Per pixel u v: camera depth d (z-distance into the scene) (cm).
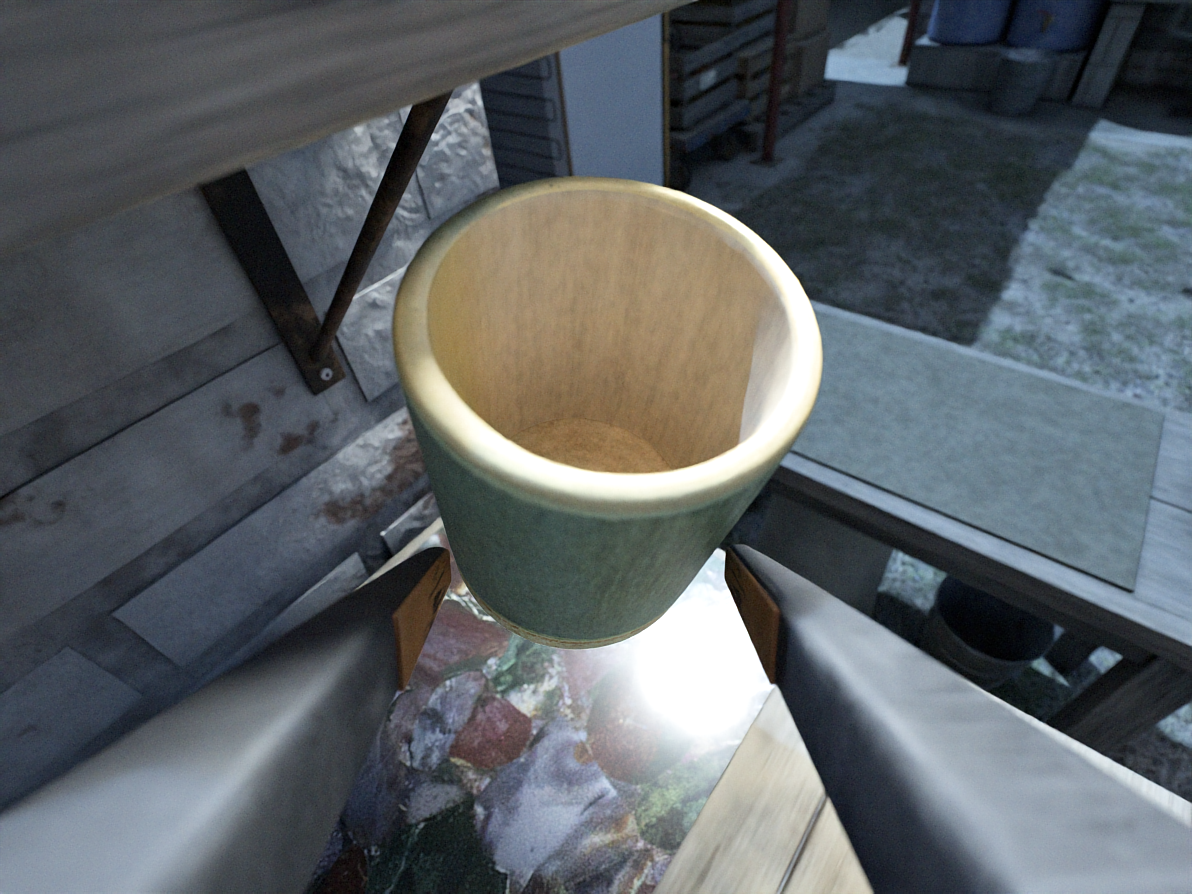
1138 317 195.6
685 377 16.3
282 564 41.8
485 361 15.1
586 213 13.0
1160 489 78.2
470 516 11.1
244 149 7.3
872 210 261.9
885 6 547.6
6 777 32.8
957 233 241.5
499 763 35.7
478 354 14.6
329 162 33.6
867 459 84.6
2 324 25.4
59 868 5.2
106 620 34.0
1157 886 5.1
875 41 462.4
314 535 43.0
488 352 15.0
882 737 7.4
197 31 6.5
